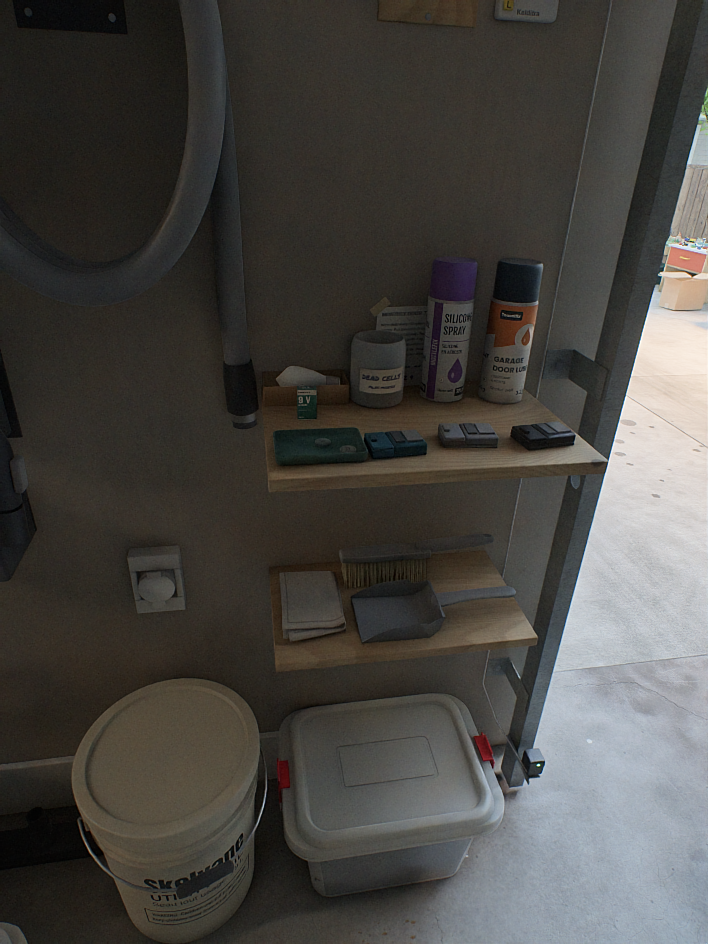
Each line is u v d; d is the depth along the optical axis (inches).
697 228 276.87
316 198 32.14
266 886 46.10
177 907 39.87
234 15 27.85
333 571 42.89
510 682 51.84
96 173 29.92
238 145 30.36
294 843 39.96
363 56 29.45
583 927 44.32
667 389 149.57
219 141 24.82
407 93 30.51
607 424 36.80
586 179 34.01
